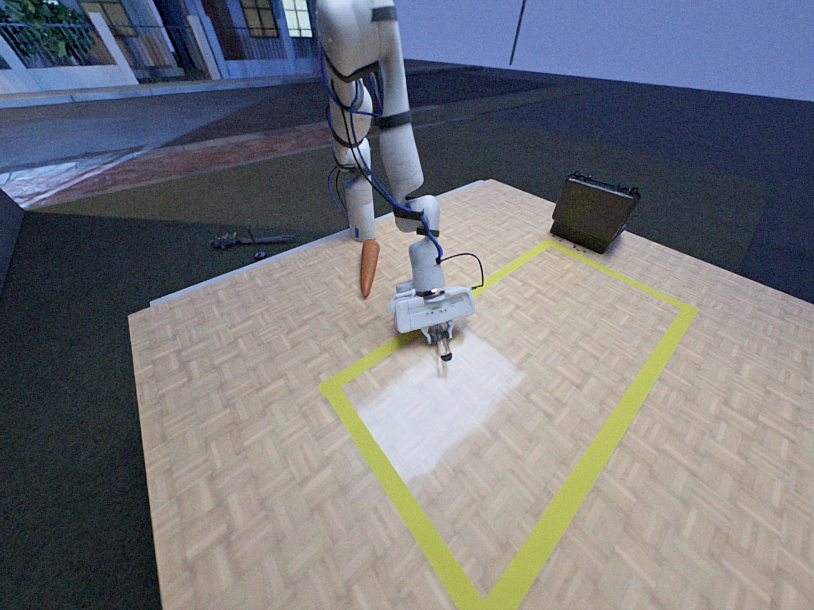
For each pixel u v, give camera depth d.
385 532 0.413
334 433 0.514
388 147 0.481
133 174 3.427
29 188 3.092
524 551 0.400
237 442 0.500
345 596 0.365
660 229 2.639
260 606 0.357
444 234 1.027
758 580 0.381
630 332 0.700
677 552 0.401
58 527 1.002
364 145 0.767
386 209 2.845
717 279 0.860
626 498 0.448
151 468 0.468
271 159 3.890
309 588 0.370
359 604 0.360
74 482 1.102
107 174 3.416
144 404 0.547
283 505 0.434
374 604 0.360
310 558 0.391
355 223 0.926
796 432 0.527
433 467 0.476
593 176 3.611
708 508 0.439
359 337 0.676
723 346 0.672
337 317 0.722
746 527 0.422
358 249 0.948
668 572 0.386
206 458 0.480
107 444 1.205
